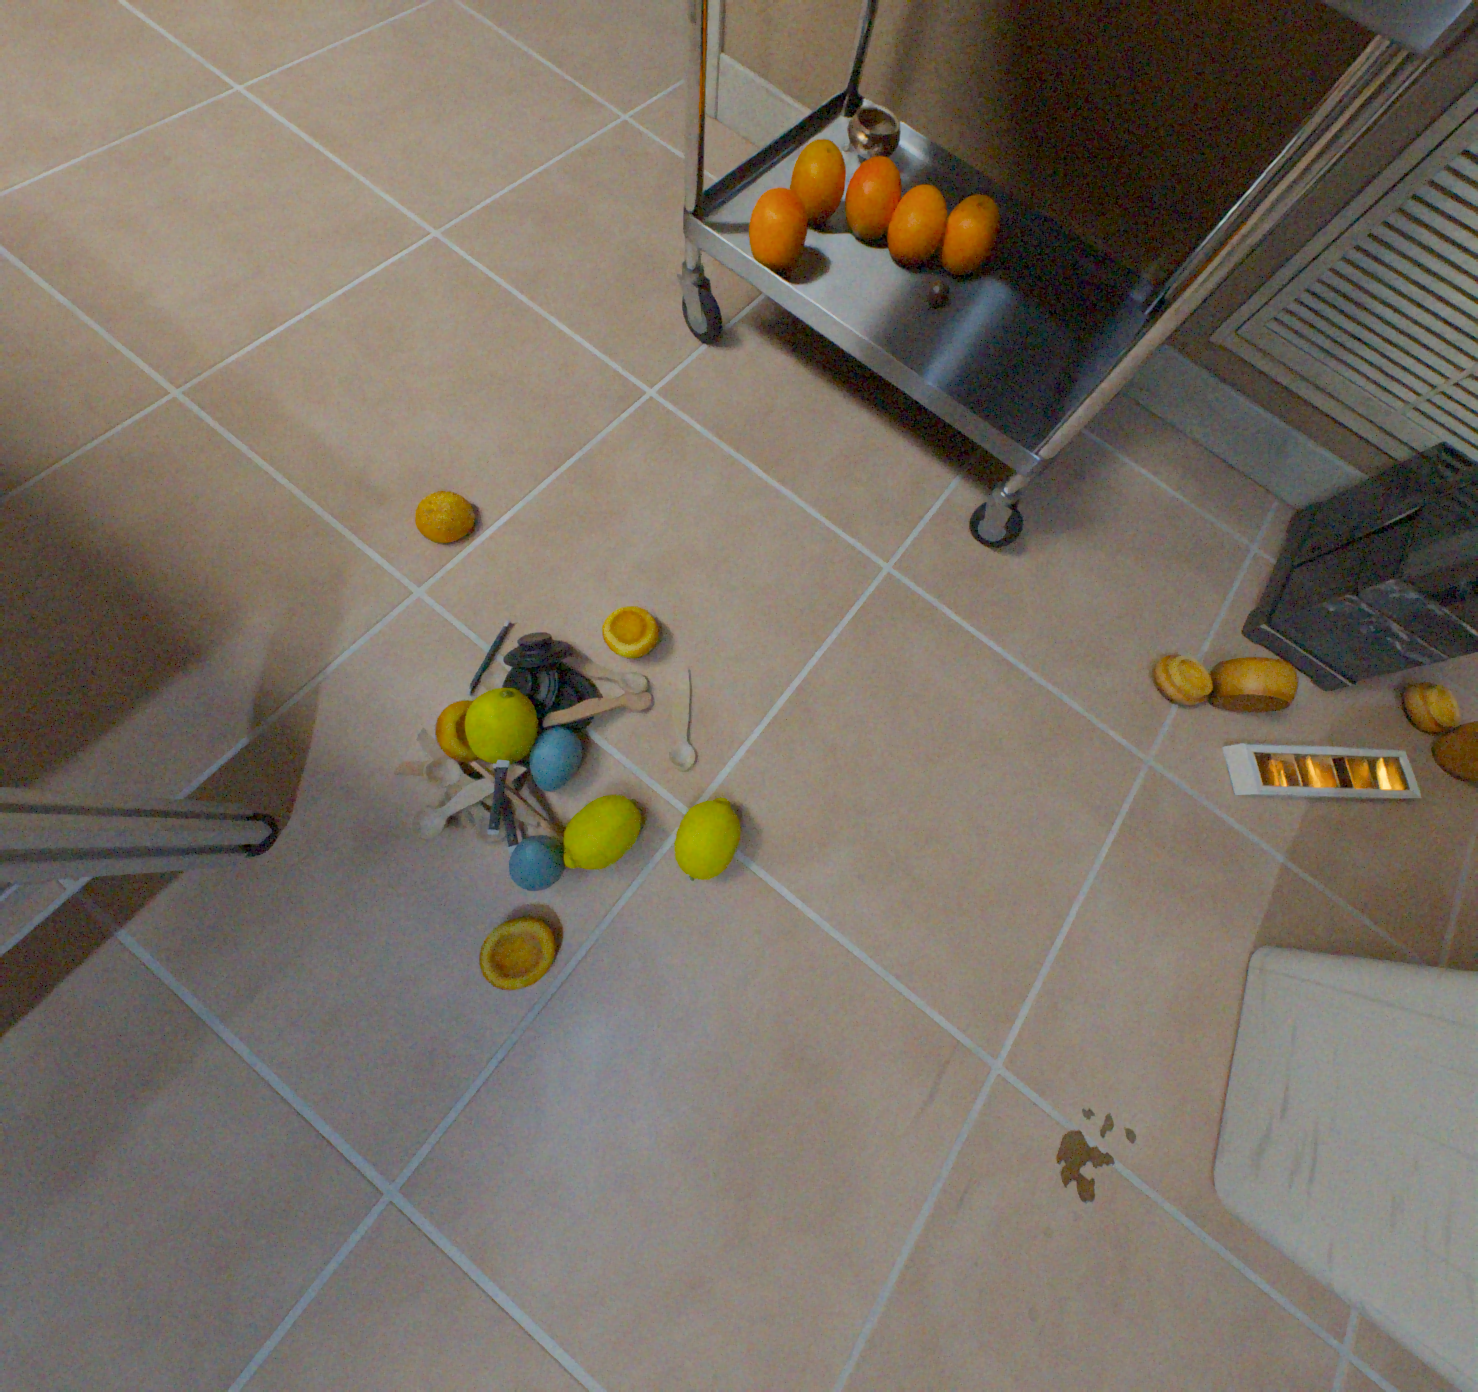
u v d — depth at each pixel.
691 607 0.676
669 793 0.608
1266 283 0.682
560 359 0.761
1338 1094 0.497
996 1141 0.547
